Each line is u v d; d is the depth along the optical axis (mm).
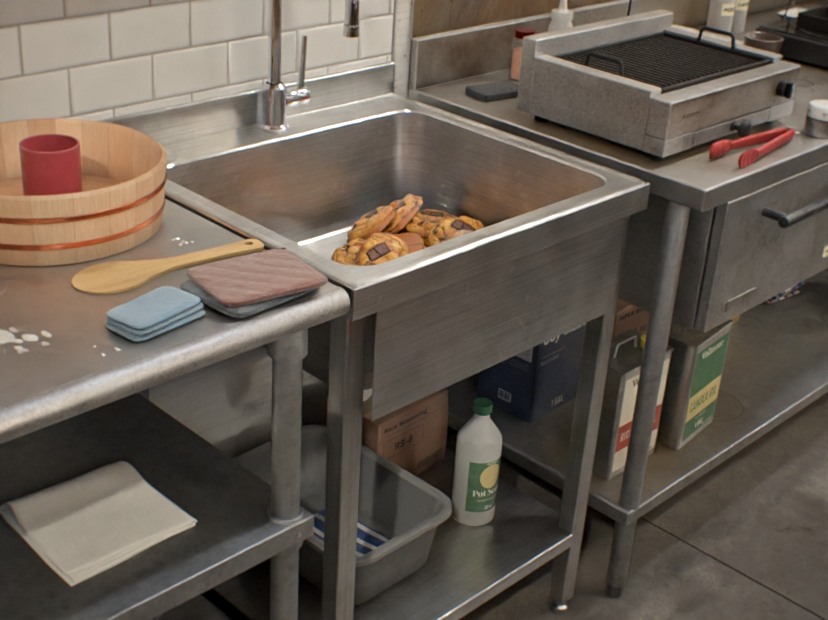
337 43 2229
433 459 2457
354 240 2113
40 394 1291
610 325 2108
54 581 1565
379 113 2241
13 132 1786
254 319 1477
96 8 1850
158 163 1660
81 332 1420
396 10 2304
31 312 1458
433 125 2256
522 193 2140
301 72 2122
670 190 2032
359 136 2213
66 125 1807
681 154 2139
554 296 1918
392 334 1661
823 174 2296
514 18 2560
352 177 2232
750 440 2625
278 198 2118
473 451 2216
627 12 2618
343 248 2097
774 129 2308
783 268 2317
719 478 2848
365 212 2284
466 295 1750
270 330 1481
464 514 2281
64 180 1657
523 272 1832
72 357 1366
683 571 2526
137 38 1921
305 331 1584
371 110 2255
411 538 2044
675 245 2088
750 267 2212
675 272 2114
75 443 1855
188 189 1974
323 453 2335
